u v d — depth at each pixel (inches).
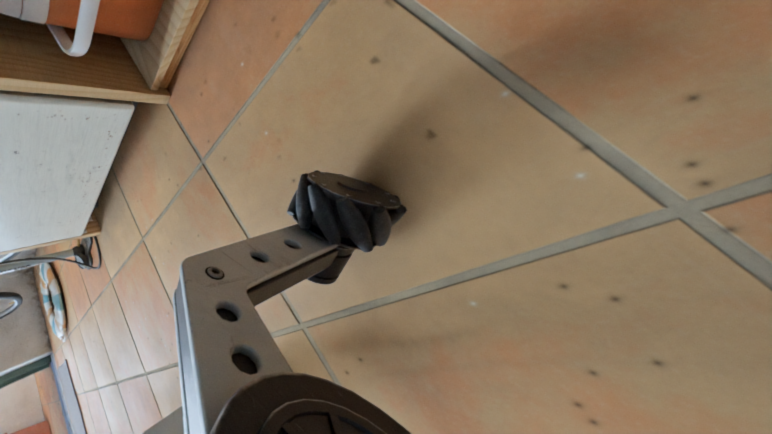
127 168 31.02
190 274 8.10
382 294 12.92
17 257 86.57
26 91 17.37
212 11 18.38
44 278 72.59
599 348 8.51
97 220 40.75
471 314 10.65
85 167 25.76
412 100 11.09
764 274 6.59
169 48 19.60
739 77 6.47
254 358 6.18
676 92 7.06
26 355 85.79
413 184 11.45
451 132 10.35
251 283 8.31
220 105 19.01
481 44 9.49
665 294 7.56
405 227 11.87
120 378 42.72
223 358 5.88
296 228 11.92
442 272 11.13
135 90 21.21
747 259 6.71
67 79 18.47
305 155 14.84
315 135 14.28
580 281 8.60
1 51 17.22
